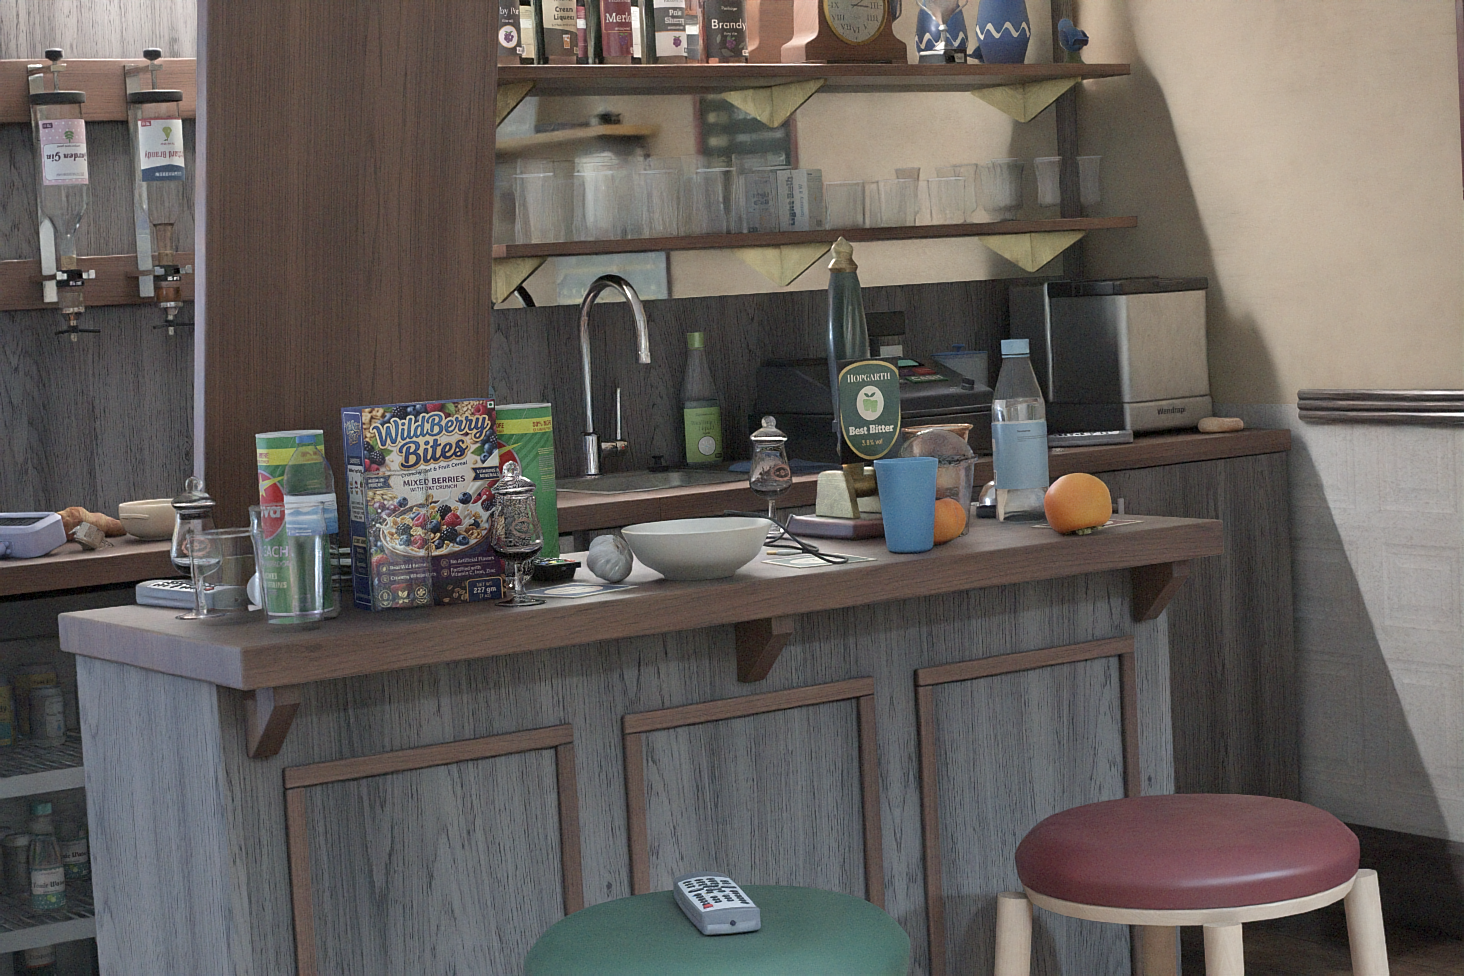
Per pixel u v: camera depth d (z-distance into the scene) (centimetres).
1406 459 516.1
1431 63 502.9
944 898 313.7
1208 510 525.6
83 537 409.2
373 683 272.5
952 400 503.0
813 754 302.8
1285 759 539.3
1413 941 506.9
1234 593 530.2
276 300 299.3
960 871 314.9
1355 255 521.9
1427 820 519.5
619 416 506.1
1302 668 542.4
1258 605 533.9
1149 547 317.6
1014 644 318.3
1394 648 522.6
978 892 316.4
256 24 291.5
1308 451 536.1
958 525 311.9
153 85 452.0
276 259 298.3
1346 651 532.6
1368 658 528.1
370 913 273.1
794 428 506.2
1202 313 541.3
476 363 315.0
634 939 248.5
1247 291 545.7
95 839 291.8
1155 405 534.5
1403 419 513.1
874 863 306.8
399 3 300.4
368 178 302.6
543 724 283.5
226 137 292.2
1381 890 527.7
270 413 301.7
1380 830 528.5
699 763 294.4
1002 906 287.1
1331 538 533.2
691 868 294.3
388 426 276.2
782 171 527.4
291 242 298.9
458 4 304.5
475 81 307.6
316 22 295.3
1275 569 536.1
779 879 300.7
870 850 306.4
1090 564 312.6
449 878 277.9
